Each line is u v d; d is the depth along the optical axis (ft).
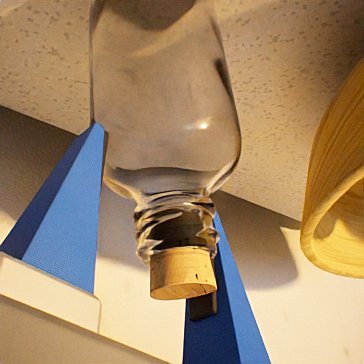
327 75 0.653
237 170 0.883
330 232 0.705
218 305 0.346
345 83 0.498
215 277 0.362
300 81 0.658
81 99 0.642
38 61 0.568
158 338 0.762
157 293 0.326
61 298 0.208
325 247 0.685
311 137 0.802
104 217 0.786
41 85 0.607
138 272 0.790
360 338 1.302
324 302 1.235
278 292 1.089
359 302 1.397
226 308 0.339
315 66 0.632
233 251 1.023
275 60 0.612
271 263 1.119
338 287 1.334
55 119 0.677
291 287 1.142
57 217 0.247
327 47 0.601
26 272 0.200
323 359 1.112
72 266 0.235
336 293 1.309
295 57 0.611
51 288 0.206
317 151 0.531
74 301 0.213
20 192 0.684
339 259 0.728
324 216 0.680
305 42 0.588
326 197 0.457
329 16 0.552
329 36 0.583
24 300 0.193
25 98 0.627
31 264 0.215
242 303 0.354
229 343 0.320
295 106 0.713
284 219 1.264
